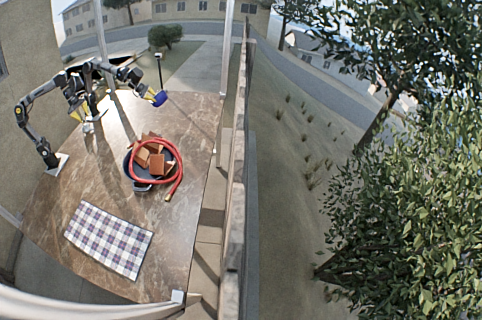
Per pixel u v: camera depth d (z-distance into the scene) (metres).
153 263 0.488
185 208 0.648
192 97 1.200
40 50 0.847
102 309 0.107
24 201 0.923
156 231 0.568
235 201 0.253
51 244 0.403
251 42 1.166
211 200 1.565
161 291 0.430
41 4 0.518
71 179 0.633
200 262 1.185
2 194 0.601
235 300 0.169
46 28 0.785
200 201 0.677
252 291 1.070
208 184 1.676
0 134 0.575
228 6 0.777
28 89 0.862
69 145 0.775
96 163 0.724
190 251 0.540
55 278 0.733
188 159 0.814
